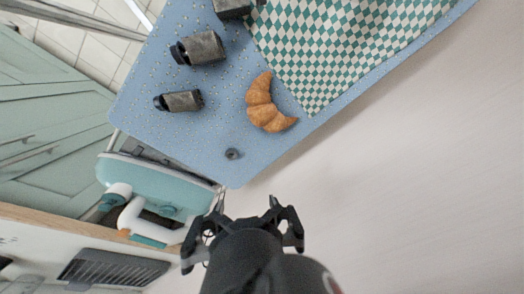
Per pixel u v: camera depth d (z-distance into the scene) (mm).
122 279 653
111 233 500
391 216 265
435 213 230
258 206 563
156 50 216
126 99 249
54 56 785
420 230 229
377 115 433
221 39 217
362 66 260
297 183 491
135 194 284
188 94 224
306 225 372
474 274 176
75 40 832
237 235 110
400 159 314
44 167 505
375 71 269
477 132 254
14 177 442
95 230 477
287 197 483
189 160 338
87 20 405
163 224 1096
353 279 248
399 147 331
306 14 211
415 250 220
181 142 308
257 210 552
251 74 249
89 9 770
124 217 250
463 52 366
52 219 429
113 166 284
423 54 456
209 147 323
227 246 102
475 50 348
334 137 505
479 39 358
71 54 865
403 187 279
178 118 278
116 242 500
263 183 642
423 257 211
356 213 308
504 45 310
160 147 310
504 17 348
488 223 191
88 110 742
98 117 750
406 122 356
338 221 324
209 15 201
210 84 251
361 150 396
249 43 224
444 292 183
